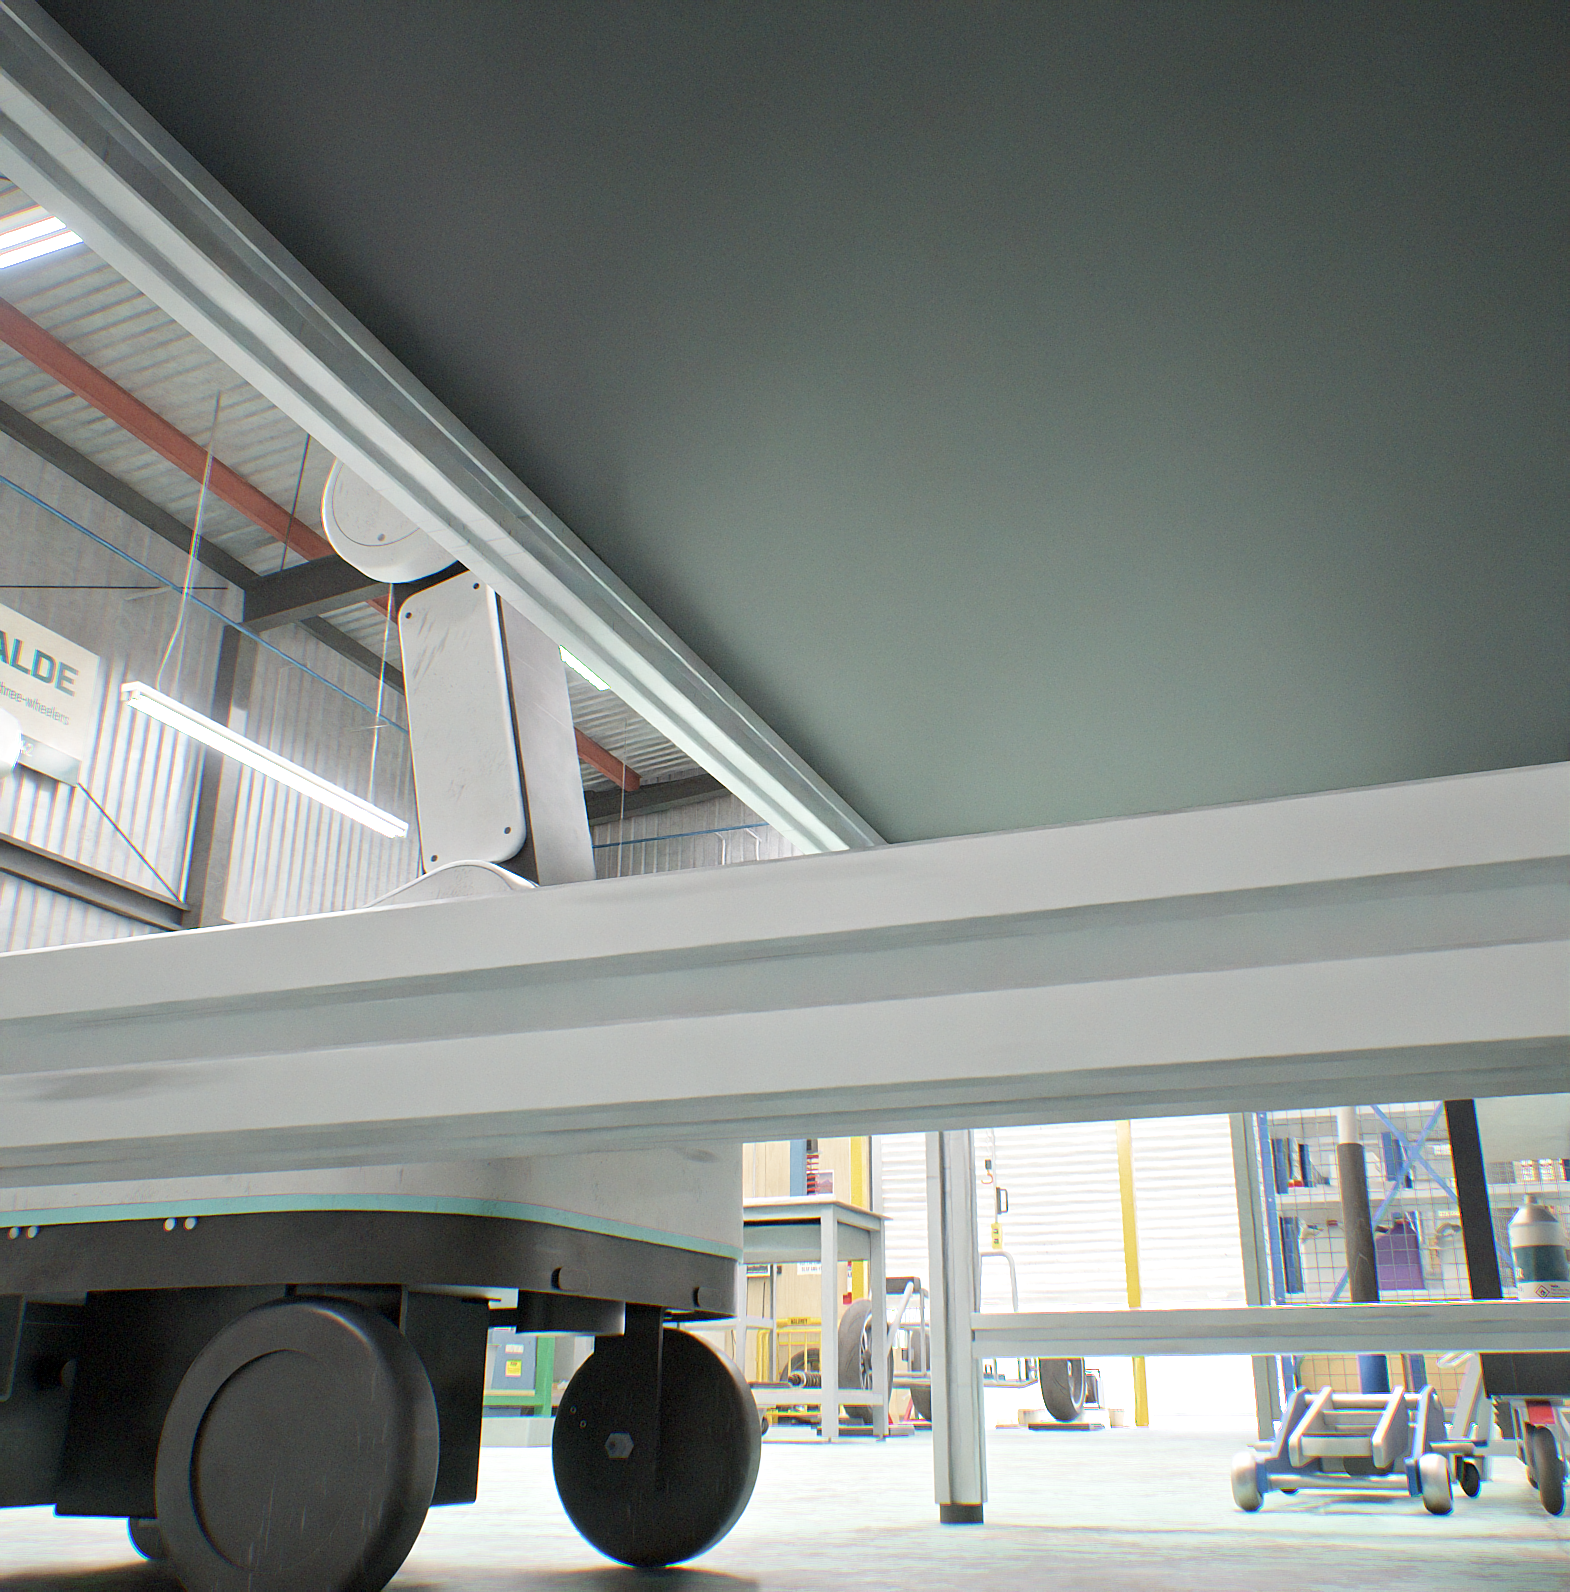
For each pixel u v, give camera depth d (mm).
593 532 1166
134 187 770
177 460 10285
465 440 1035
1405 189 840
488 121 794
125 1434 1125
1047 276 904
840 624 1303
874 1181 13683
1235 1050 285
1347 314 936
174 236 798
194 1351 1126
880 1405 6669
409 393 979
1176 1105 320
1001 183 835
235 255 836
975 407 1022
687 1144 365
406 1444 910
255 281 849
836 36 746
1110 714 1473
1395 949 283
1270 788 1650
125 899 10359
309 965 363
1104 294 919
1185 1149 12878
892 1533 1660
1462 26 741
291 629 12318
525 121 794
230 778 11200
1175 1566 1302
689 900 334
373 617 12693
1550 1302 1672
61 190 769
